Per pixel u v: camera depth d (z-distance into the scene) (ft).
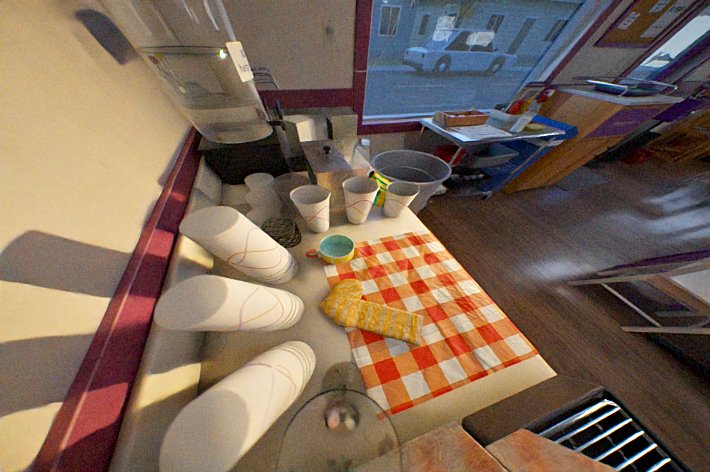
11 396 0.508
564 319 3.901
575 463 0.536
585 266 4.825
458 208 6.236
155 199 1.237
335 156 1.567
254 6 2.512
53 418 0.562
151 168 1.296
